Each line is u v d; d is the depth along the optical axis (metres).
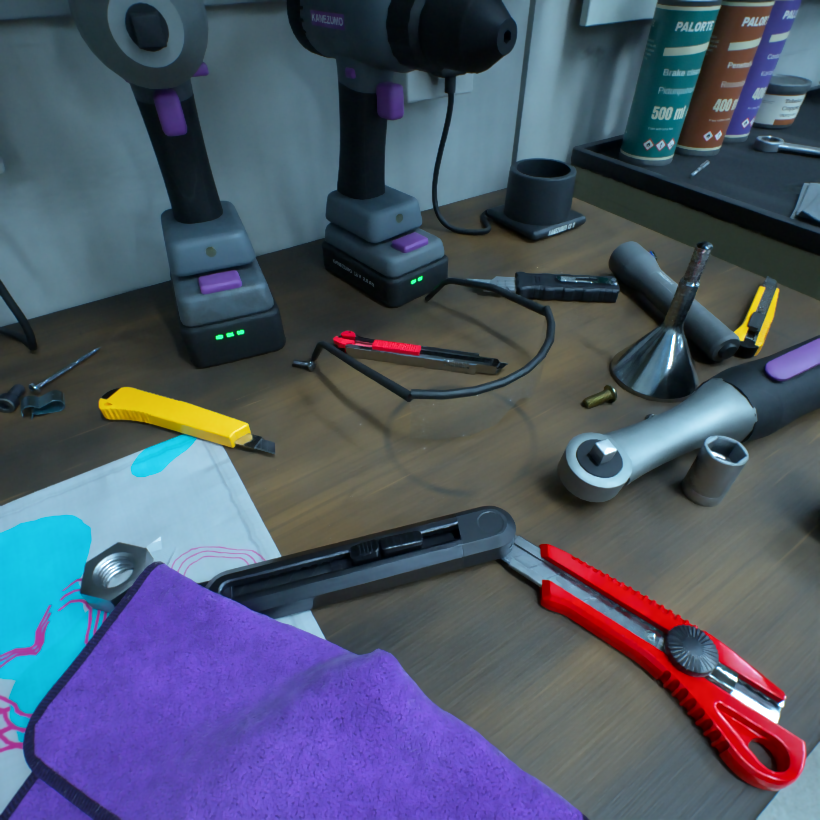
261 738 0.207
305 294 0.494
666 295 0.443
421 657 0.247
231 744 0.209
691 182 0.619
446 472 0.331
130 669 0.236
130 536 0.297
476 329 0.449
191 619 0.240
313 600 0.256
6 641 0.254
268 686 0.233
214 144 0.483
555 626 0.258
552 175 0.594
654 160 0.654
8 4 0.348
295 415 0.371
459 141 0.628
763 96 0.698
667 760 0.216
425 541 0.279
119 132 0.438
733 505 0.310
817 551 0.287
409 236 0.468
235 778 0.199
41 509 0.311
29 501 0.315
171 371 0.410
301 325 0.456
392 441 0.352
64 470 0.335
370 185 0.462
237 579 0.259
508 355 0.421
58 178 0.433
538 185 0.545
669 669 0.232
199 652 0.238
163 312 0.473
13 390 0.380
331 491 0.321
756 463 0.334
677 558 0.285
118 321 0.463
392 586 0.268
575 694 0.235
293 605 0.254
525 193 0.556
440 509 0.310
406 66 0.364
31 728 0.220
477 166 0.664
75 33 0.388
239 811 0.193
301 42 0.416
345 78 0.403
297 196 0.555
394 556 0.264
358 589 0.261
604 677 0.240
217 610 0.239
